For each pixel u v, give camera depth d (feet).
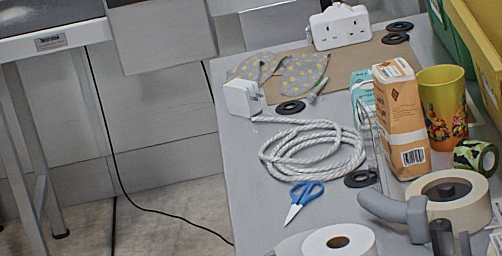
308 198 6.722
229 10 11.235
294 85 8.079
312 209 6.650
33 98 13.427
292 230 6.494
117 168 13.387
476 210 6.054
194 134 13.751
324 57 8.402
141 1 10.734
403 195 6.591
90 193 13.924
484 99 7.140
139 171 13.867
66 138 13.643
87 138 13.664
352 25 8.504
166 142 13.778
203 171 13.932
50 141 13.642
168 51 10.986
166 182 13.948
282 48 8.786
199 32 10.940
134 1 10.728
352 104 7.335
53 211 13.218
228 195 6.987
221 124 7.847
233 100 7.870
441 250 5.910
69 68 13.325
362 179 6.797
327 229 6.109
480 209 6.071
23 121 12.784
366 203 6.366
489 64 6.100
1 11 11.957
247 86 7.783
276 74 8.343
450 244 5.906
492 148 6.551
